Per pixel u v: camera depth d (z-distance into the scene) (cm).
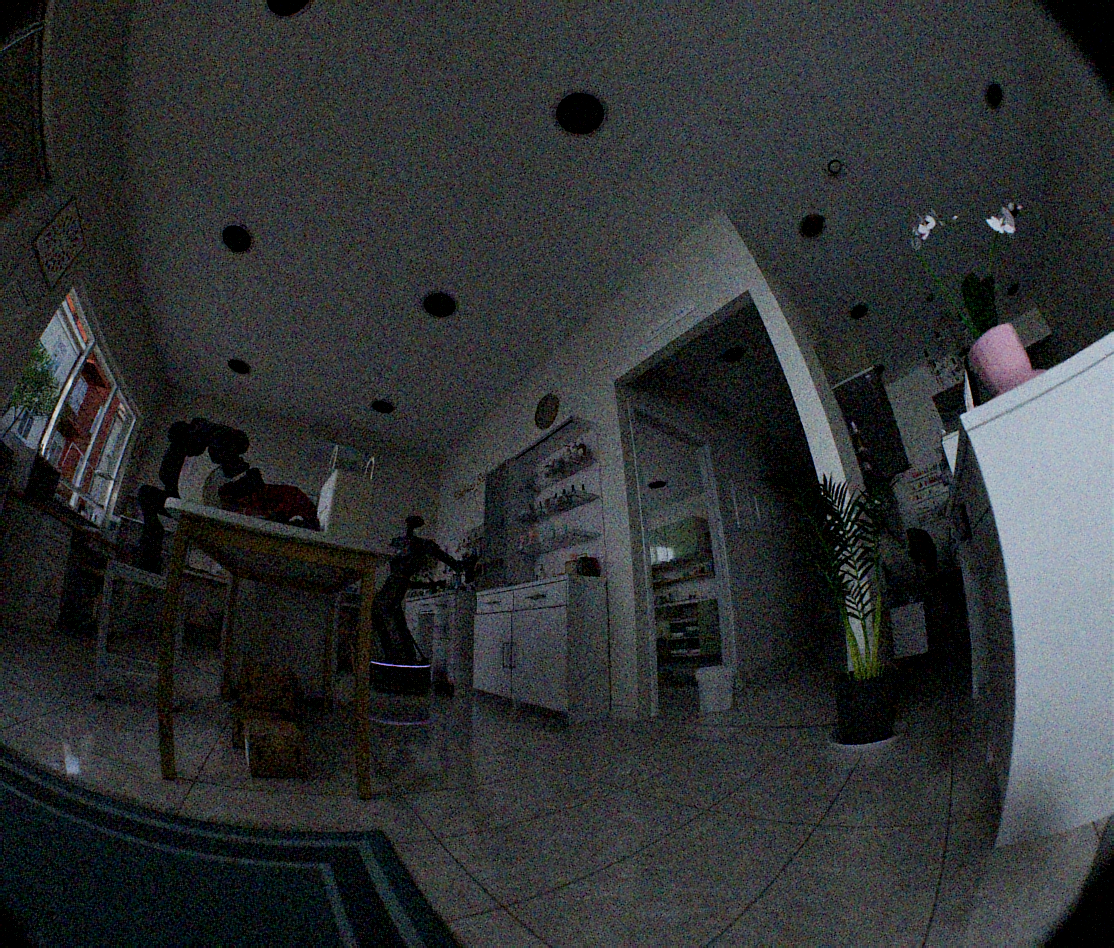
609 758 124.7
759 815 60.3
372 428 478.4
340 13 84.5
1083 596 14.8
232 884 25.7
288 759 79.9
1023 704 19.2
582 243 244.7
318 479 443.6
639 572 222.4
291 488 139.9
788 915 24.4
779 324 166.2
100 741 43.9
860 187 160.8
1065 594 18.2
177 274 213.7
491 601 285.5
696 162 178.3
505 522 301.5
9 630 58.6
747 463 371.8
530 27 108.8
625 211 218.3
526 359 365.2
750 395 347.9
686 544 565.6
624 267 263.0
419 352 350.4
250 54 87.5
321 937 22.4
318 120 141.9
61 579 114.1
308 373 365.7
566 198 211.3
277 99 120.7
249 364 339.5
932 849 20.6
